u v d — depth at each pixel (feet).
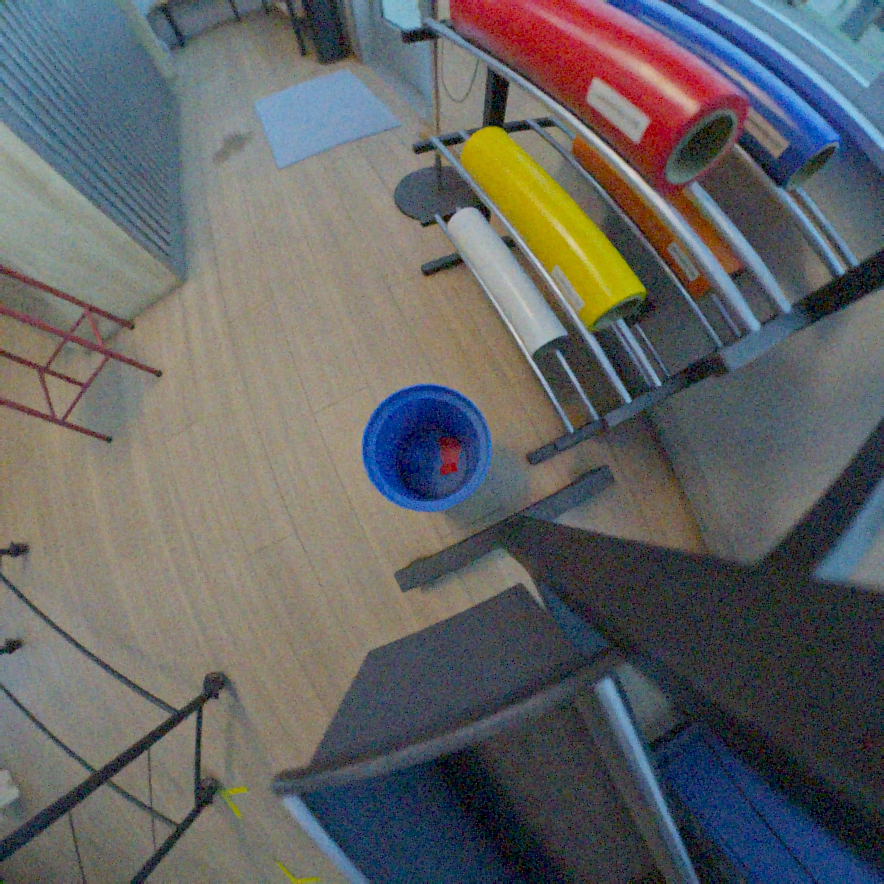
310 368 2.927
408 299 3.041
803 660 0.221
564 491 2.388
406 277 3.083
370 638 2.555
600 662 0.539
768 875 0.776
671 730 2.130
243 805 2.181
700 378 1.316
